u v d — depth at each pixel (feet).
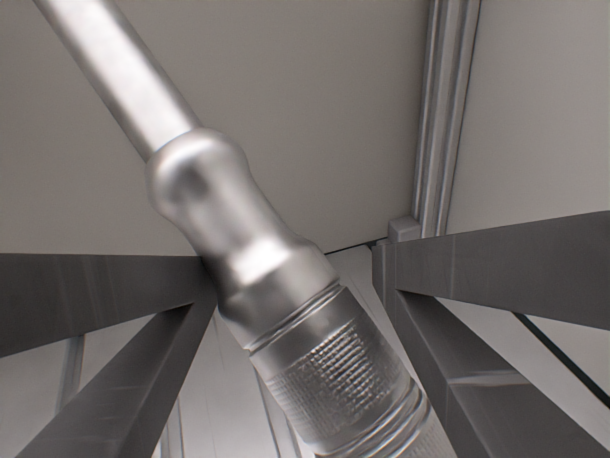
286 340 0.267
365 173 0.962
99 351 0.859
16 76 0.653
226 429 0.707
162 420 0.235
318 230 1.009
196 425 0.717
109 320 0.185
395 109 0.897
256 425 0.709
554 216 0.720
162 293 0.238
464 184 0.938
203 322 0.304
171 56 0.705
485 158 0.850
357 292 0.941
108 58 0.312
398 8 0.783
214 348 0.844
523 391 0.211
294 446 0.705
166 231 0.879
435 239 0.215
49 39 0.641
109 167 0.771
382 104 0.880
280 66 0.771
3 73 0.646
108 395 0.220
